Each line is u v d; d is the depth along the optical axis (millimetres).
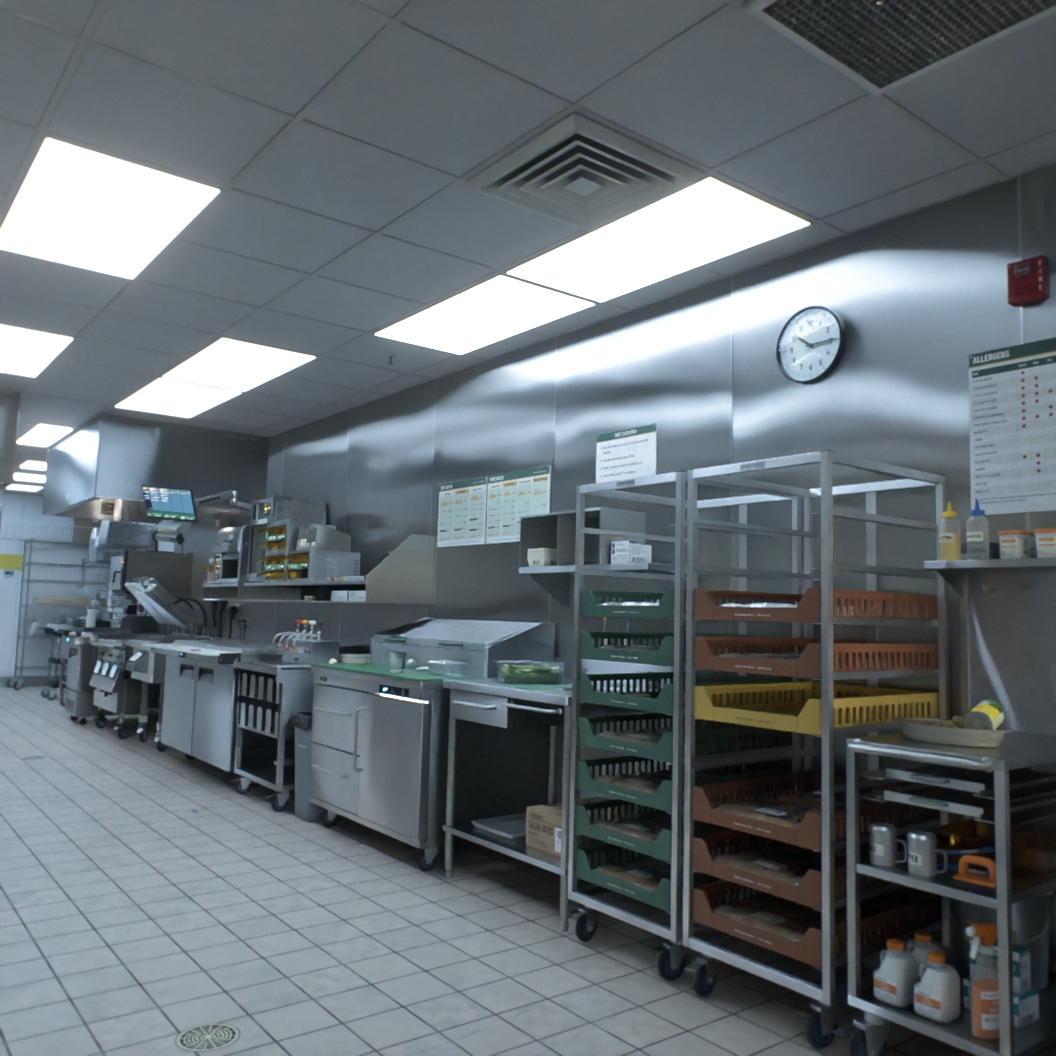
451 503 5700
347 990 2961
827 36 2339
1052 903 2814
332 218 3561
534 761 4652
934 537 3205
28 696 11652
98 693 8751
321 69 2575
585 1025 2754
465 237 3707
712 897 3210
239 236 3758
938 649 3102
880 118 2749
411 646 5097
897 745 2489
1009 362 3042
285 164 3135
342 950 3304
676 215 3431
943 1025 2362
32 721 9276
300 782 5351
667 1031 2729
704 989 2971
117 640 8824
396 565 5638
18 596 12953
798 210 3376
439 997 2925
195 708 6621
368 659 5870
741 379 3948
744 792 3207
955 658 3113
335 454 7084
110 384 6381
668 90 2632
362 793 4668
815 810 2970
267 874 4213
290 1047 2567
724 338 4042
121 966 3106
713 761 3136
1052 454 2912
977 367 3126
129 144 3026
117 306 4691
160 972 3063
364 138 2947
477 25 2363
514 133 2891
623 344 4564
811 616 2740
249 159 3106
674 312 4300
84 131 2950
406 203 3411
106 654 8746
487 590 5327
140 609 9993
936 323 3262
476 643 4599
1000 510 3027
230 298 4521
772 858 2984
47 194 3397
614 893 4067
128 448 7448
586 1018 2802
